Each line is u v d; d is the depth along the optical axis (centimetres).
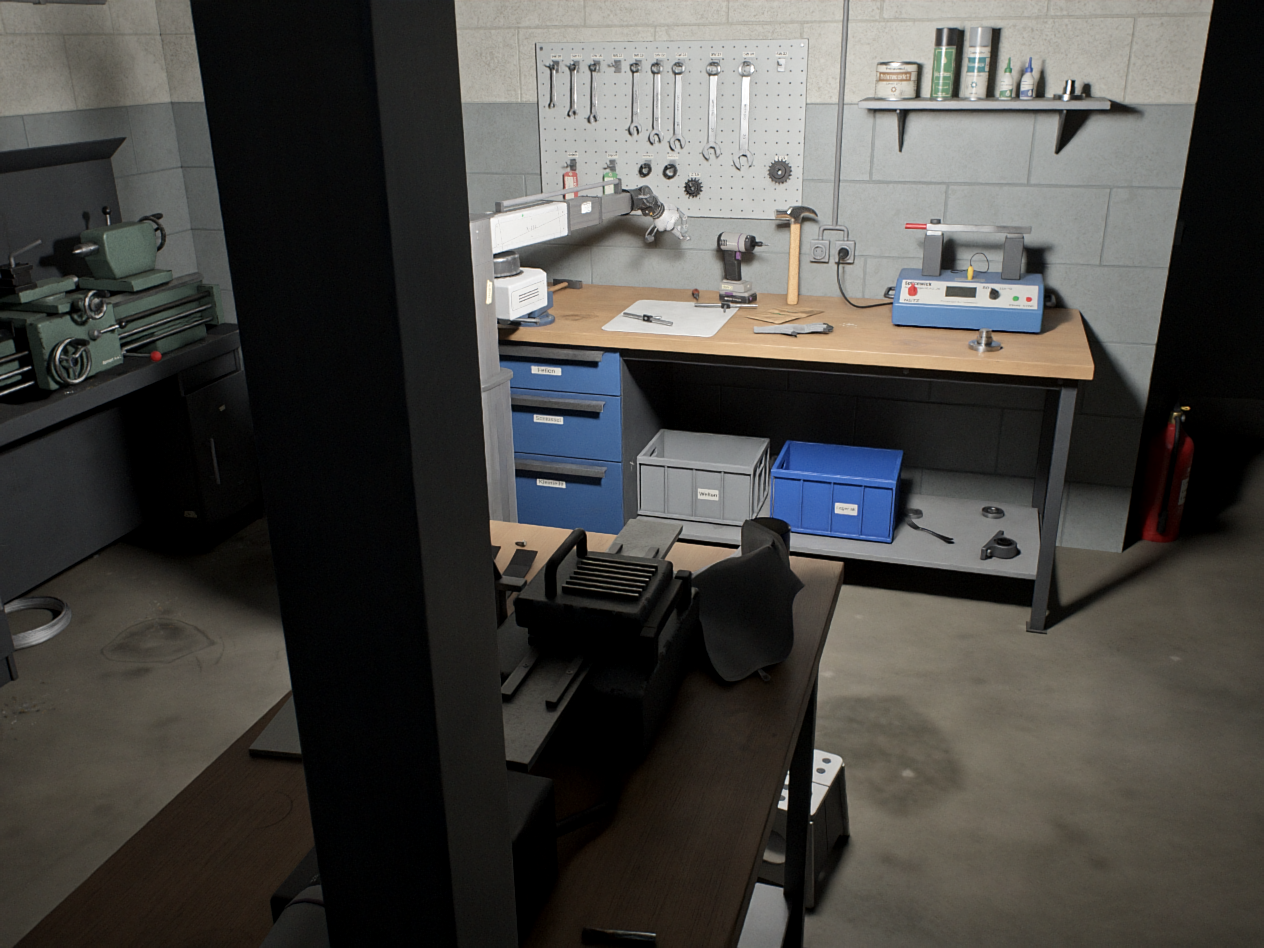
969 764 276.6
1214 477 451.0
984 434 386.9
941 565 344.2
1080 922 227.0
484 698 44.0
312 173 33.3
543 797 113.1
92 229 362.6
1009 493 391.7
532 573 188.5
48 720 300.7
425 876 42.7
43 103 378.8
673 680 150.1
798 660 161.0
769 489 401.8
